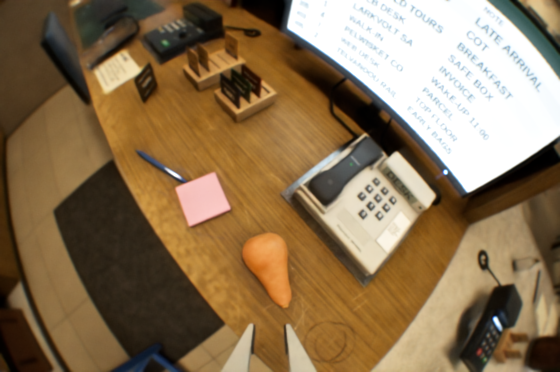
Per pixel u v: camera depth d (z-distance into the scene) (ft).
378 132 1.698
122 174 3.775
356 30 1.103
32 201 3.168
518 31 0.429
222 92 1.487
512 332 1.105
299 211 1.355
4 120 3.044
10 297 2.030
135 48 1.739
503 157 0.838
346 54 1.280
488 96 0.751
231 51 1.616
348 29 1.137
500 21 0.473
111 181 3.672
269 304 1.149
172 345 2.879
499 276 1.401
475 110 0.854
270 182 1.406
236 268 1.195
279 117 1.600
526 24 0.373
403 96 1.170
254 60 1.811
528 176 0.940
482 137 0.897
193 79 1.528
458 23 0.647
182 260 1.164
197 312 3.157
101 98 1.471
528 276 1.453
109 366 2.480
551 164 0.736
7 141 3.440
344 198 1.321
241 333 1.069
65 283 2.831
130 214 3.527
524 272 1.462
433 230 1.456
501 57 0.580
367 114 1.647
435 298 1.270
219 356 2.956
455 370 1.067
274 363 1.027
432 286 1.300
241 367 0.444
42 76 3.460
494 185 1.333
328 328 1.136
